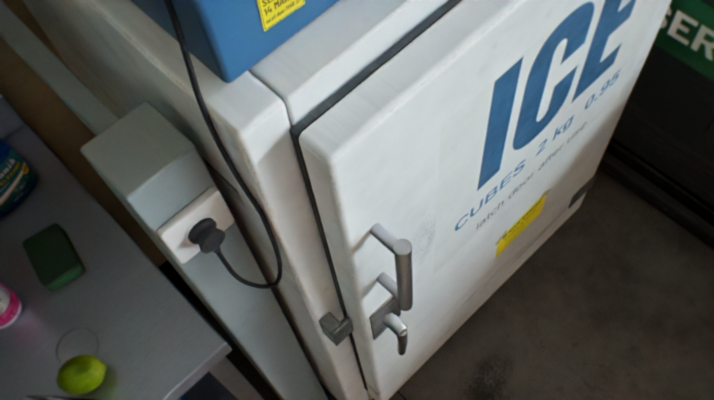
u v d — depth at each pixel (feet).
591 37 3.239
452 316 5.101
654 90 5.689
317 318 3.631
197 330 3.535
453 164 2.989
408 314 4.113
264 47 2.171
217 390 5.614
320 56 2.213
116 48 2.570
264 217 2.589
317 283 3.310
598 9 3.058
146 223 2.490
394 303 3.687
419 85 2.288
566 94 3.541
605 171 7.127
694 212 6.233
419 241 3.351
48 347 3.545
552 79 3.221
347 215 2.520
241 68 2.156
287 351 4.429
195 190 2.570
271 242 2.733
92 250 3.790
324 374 5.237
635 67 4.243
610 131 4.924
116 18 2.348
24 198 3.964
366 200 2.558
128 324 3.575
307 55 2.219
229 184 2.723
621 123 6.276
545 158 4.075
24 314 3.639
